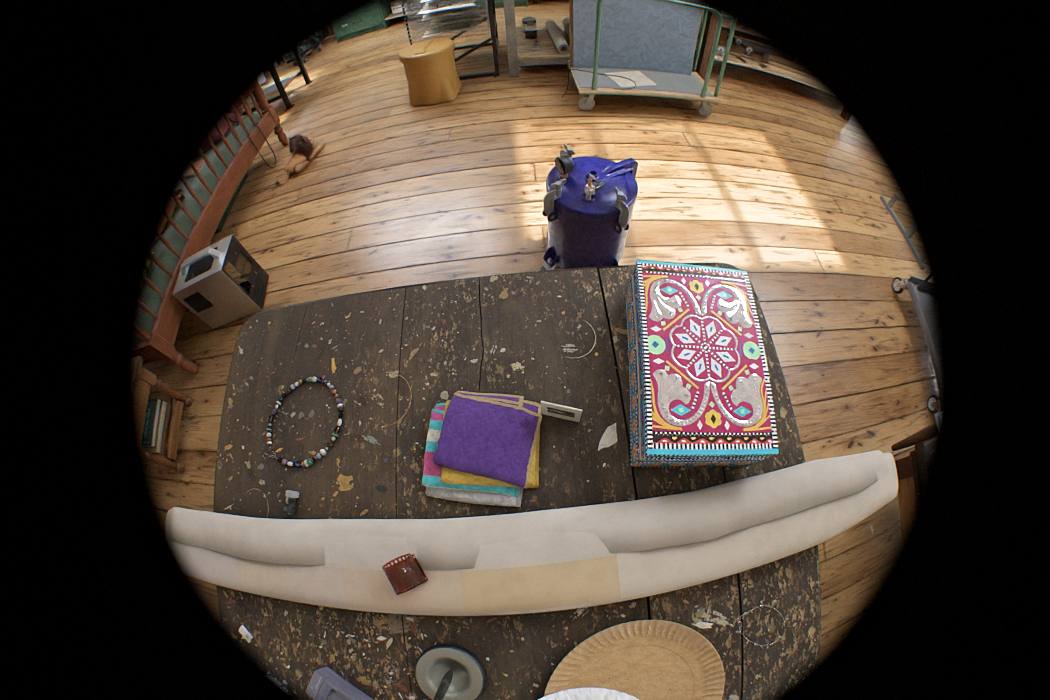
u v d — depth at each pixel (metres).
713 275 0.478
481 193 1.707
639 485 0.466
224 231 1.770
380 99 2.197
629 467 0.475
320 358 0.547
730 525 0.400
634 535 0.406
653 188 1.700
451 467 0.449
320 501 0.464
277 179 1.909
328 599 0.384
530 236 1.588
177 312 1.244
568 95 2.073
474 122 1.967
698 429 0.401
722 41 2.210
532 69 2.257
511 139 1.878
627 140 1.861
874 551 1.016
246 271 1.373
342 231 1.661
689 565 0.390
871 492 0.400
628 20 1.625
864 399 1.260
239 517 0.425
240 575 0.385
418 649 0.390
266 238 1.696
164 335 1.158
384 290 0.591
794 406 1.267
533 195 1.689
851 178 1.835
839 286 1.477
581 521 0.420
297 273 1.577
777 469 0.462
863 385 1.284
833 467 0.421
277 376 0.538
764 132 1.964
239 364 0.550
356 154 1.918
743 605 0.396
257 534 0.408
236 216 1.811
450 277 1.519
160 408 1.171
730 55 2.108
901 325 1.393
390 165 1.843
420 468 0.481
